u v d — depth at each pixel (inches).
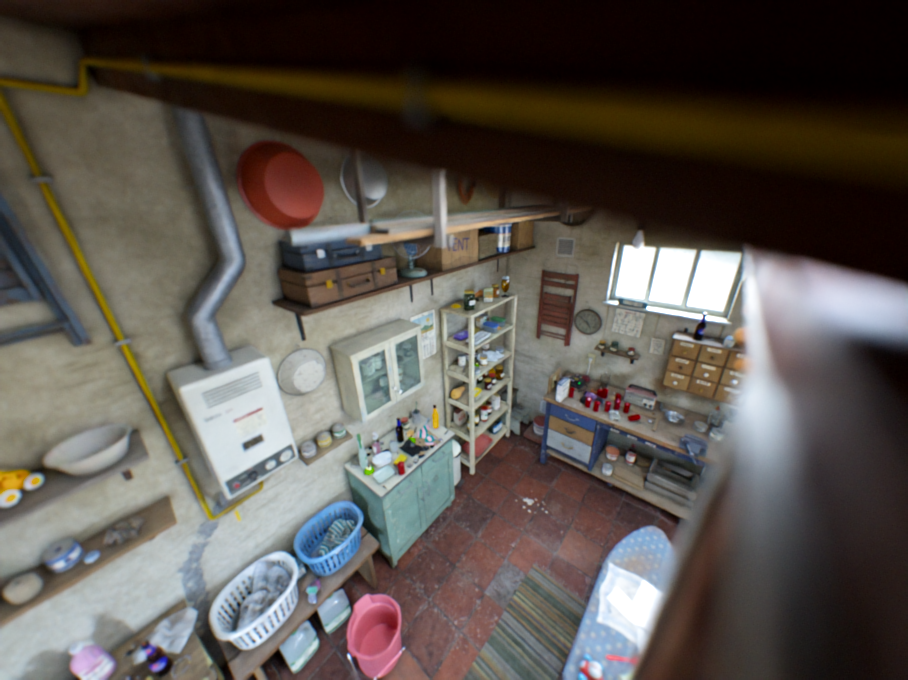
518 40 9.19
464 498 121.69
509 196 10.96
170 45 24.33
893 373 5.33
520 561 100.31
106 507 54.93
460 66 10.53
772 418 7.98
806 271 7.08
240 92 20.03
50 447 48.23
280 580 79.09
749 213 7.35
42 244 43.24
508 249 115.87
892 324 7.16
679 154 7.78
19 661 51.15
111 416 52.67
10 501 41.89
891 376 5.25
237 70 17.63
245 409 59.90
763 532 5.36
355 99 14.00
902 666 3.04
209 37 20.23
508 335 152.72
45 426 47.34
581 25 8.16
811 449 6.20
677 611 11.67
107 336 50.11
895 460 3.93
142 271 51.42
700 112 6.63
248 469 62.90
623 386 125.06
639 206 8.65
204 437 55.68
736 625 4.67
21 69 38.96
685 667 11.05
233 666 66.35
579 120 8.11
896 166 5.50
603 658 53.39
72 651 52.34
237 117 21.35
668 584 12.90
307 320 75.02
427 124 12.07
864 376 5.32
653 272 109.17
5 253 40.14
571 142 9.19
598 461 126.42
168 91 27.69
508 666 77.99
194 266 56.39
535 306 138.21
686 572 12.21
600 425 112.85
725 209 7.58
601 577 64.59
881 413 4.52
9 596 44.30
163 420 57.36
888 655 3.22
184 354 58.30
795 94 6.37
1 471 45.15
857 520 4.28
